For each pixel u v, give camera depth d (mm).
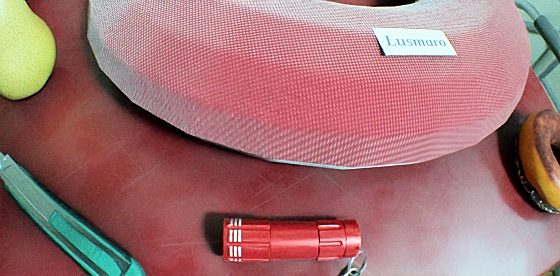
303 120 138
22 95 167
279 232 148
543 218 188
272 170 185
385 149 147
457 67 150
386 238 172
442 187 192
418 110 143
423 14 170
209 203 171
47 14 234
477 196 191
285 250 146
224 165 183
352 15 157
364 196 184
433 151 155
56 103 189
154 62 142
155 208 165
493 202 190
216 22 143
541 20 448
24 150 168
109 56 153
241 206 173
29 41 151
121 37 148
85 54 213
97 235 141
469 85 150
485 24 173
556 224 186
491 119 162
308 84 137
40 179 161
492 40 168
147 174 174
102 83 201
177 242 158
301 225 153
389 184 189
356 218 176
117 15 151
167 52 141
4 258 130
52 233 136
